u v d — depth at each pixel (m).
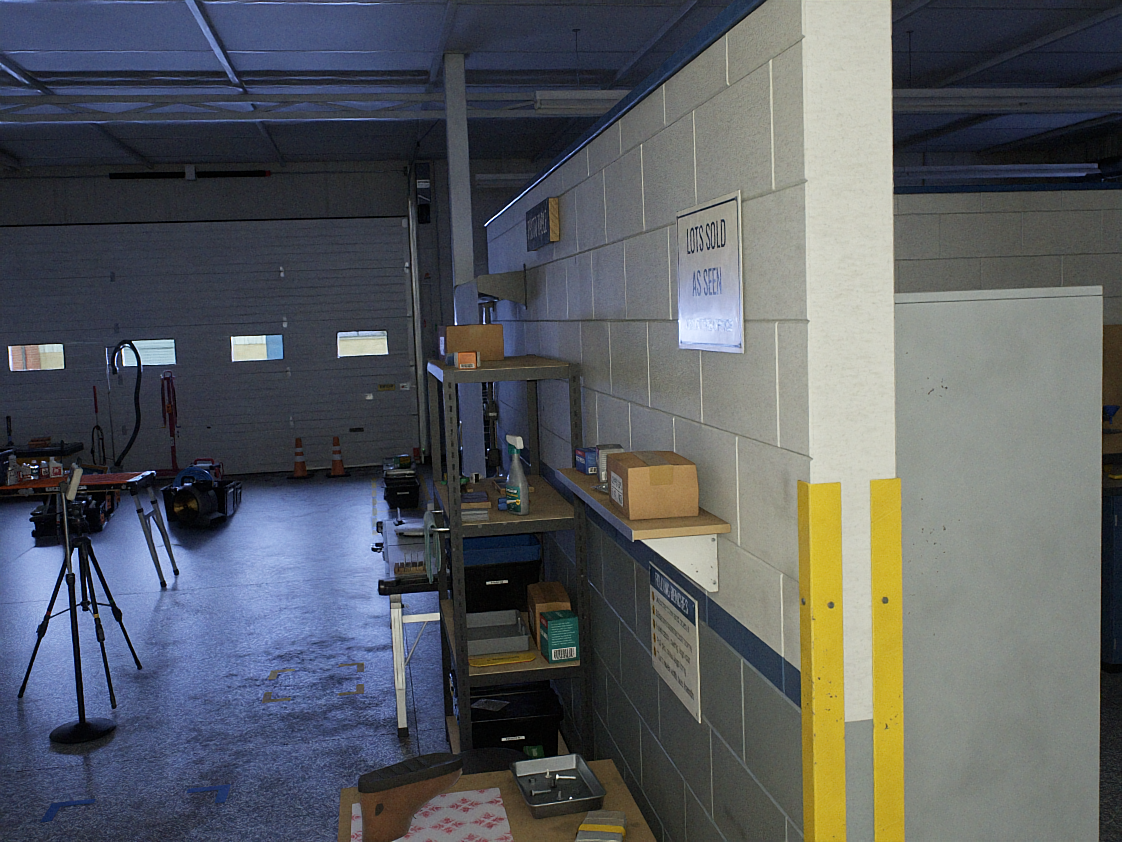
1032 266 5.417
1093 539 1.962
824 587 1.752
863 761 1.794
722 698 2.266
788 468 1.832
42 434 12.613
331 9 6.651
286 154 12.266
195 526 9.763
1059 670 1.973
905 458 1.886
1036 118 11.828
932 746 1.942
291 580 7.569
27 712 5.135
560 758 3.175
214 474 10.741
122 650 6.071
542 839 2.768
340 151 12.225
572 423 3.574
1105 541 5.017
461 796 3.032
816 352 1.720
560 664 3.661
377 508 10.325
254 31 7.080
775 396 1.873
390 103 9.620
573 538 3.926
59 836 3.858
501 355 4.154
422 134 11.310
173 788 4.224
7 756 4.609
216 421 12.928
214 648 6.041
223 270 12.797
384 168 13.065
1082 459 1.945
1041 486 1.935
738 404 2.067
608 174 3.051
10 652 6.116
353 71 8.329
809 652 1.772
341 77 8.517
